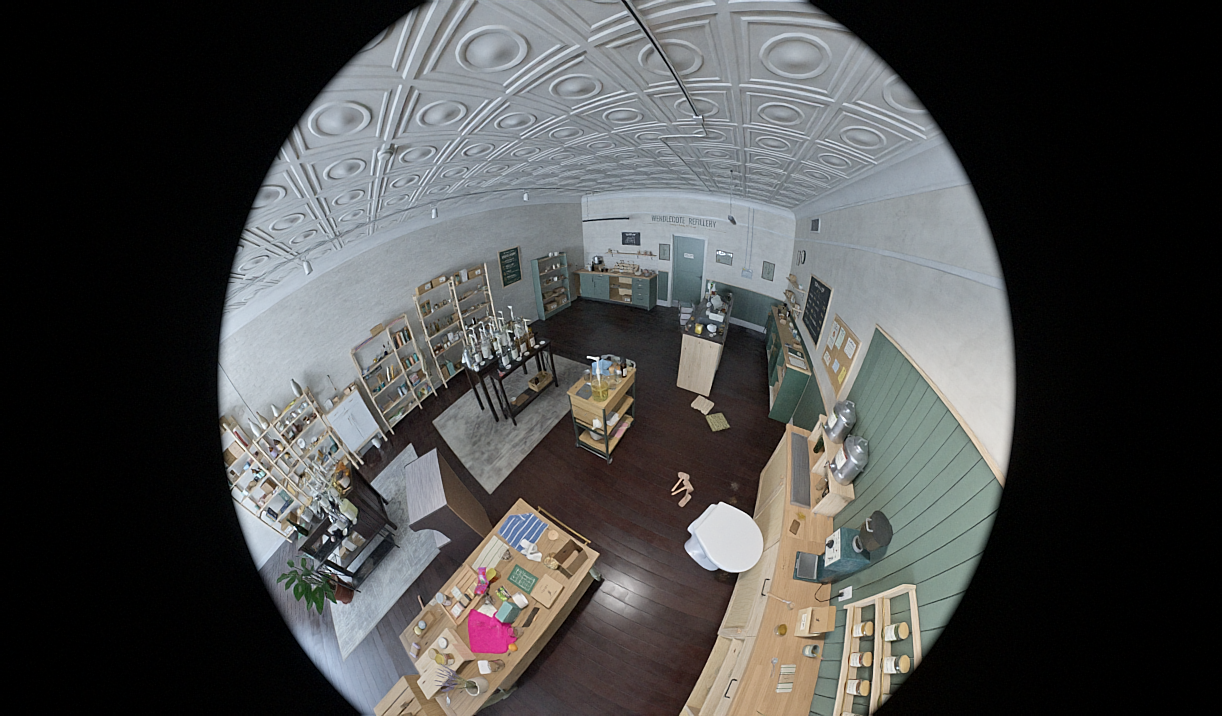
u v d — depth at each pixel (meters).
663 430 3.087
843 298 1.555
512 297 5.273
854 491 0.856
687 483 2.374
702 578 1.567
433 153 0.823
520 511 1.392
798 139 0.723
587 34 0.247
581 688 0.773
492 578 0.926
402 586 1.077
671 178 3.312
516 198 4.033
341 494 0.967
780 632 0.529
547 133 1.231
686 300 6.404
